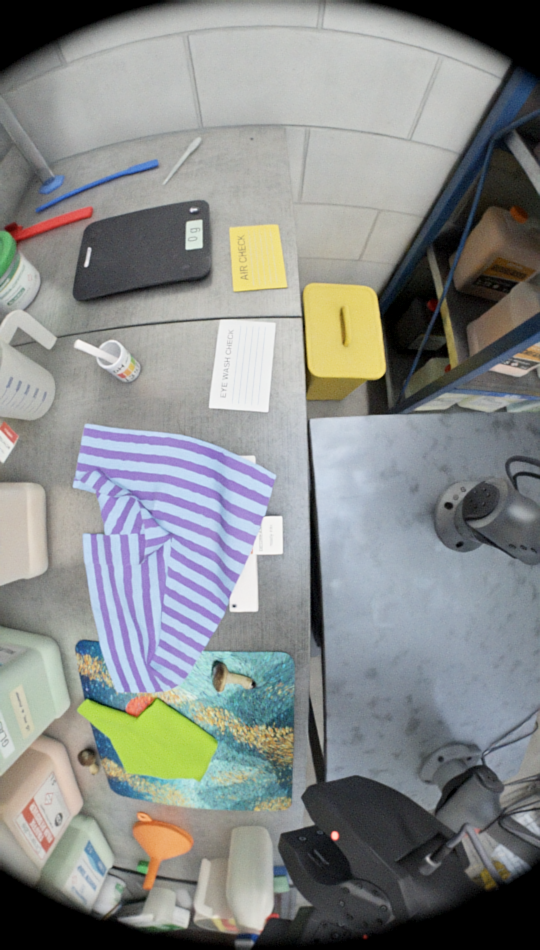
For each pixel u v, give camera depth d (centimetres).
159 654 36.2
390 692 38.7
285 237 40.2
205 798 34.6
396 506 40.4
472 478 40.7
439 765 35.6
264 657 36.4
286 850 13.4
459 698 38.5
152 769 34.6
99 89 27.7
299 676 36.4
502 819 20.5
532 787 112.9
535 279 61.6
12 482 37.9
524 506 26.4
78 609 36.9
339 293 91.3
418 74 25.5
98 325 39.3
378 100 33.6
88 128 36.0
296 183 58.2
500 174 43.8
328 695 38.8
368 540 40.2
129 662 36.1
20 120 27.7
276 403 38.6
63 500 37.8
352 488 40.6
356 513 40.4
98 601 36.8
